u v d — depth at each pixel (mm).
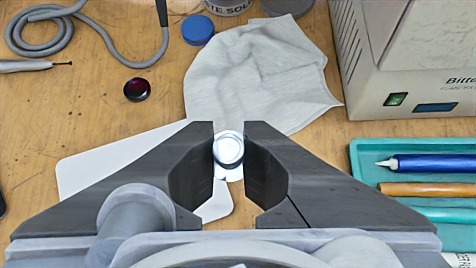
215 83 420
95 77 454
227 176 170
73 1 512
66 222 89
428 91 359
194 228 87
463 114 401
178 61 461
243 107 406
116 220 72
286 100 428
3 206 380
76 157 394
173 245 64
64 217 91
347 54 403
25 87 450
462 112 397
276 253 57
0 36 487
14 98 444
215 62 442
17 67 450
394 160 372
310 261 58
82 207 95
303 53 420
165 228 81
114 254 68
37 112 434
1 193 386
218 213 367
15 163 406
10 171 402
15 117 432
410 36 277
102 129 421
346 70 409
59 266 80
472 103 382
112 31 487
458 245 350
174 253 57
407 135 405
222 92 406
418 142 383
